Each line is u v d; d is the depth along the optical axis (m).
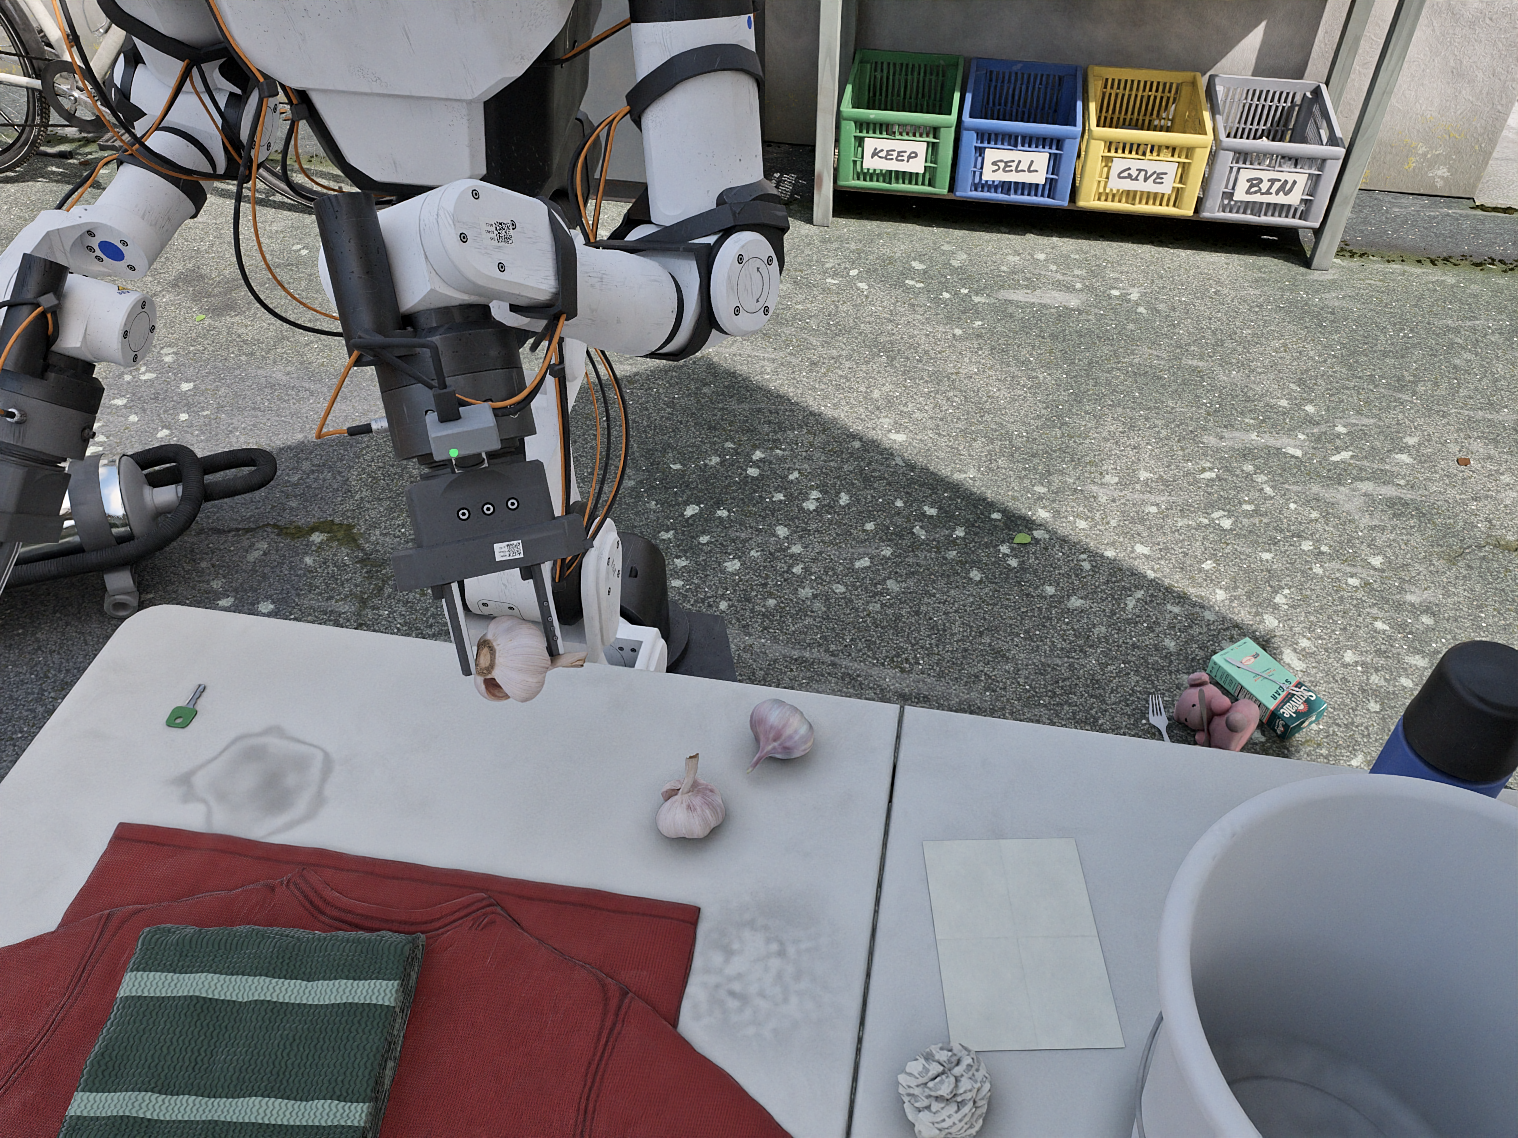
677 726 1.108
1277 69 3.196
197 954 0.896
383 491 2.472
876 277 3.052
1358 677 2.117
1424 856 0.745
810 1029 0.906
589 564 1.357
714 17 0.868
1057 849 1.015
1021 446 2.572
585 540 0.780
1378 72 2.734
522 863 1.007
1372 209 3.296
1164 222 3.258
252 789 1.060
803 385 2.728
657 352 0.947
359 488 2.479
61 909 0.977
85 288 1.033
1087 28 3.210
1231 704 1.967
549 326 0.797
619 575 1.444
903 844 1.019
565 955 0.940
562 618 1.382
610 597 1.414
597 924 0.962
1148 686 2.103
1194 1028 0.617
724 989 0.928
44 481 1.050
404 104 0.946
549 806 1.047
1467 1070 0.802
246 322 2.912
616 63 3.038
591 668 1.158
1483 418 2.639
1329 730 2.035
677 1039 0.893
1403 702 2.077
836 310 2.945
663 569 1.869
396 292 0.733
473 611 1.409
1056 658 2.149
